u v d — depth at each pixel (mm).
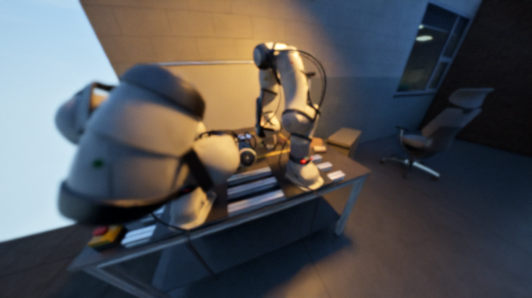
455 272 854
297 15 1357
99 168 113
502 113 2235
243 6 1178
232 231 1027
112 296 922
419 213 1287
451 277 834
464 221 1171
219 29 1198
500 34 2093
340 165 840
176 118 149
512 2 1924
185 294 843
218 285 885
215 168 205
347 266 947
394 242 1067
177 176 173
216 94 1404
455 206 1323
